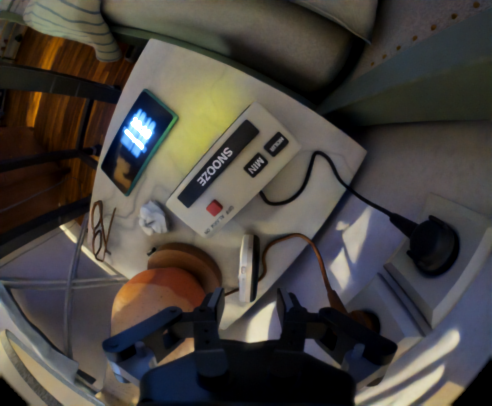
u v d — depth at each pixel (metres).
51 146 0.953
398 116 0.147
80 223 1.049
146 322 0.072
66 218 0.365
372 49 0.193
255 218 0.240
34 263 0.551
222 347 0.061
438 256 0.060
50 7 0.202
